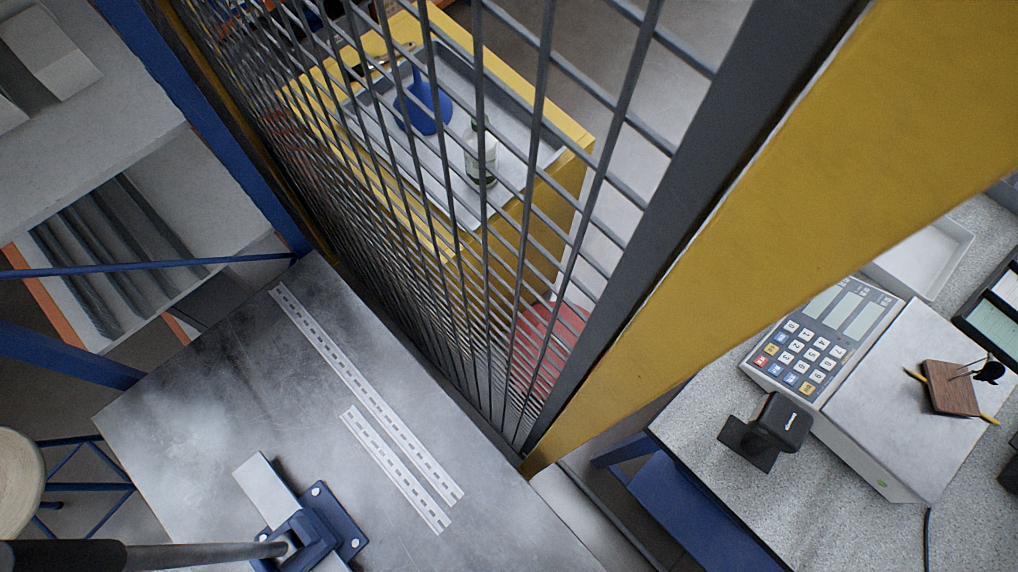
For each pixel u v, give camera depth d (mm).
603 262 2099
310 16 2320
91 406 1863
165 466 1043
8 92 859
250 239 1180
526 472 1754
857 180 157
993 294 1075
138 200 1209
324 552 908
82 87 873
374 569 984
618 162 2270
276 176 1514
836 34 153
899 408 901
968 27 114
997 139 123
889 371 924
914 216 151
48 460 1796
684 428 988
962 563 914
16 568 318
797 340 1000
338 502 1016
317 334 1144
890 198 153
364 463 1051
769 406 815
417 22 1342
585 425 640
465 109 380
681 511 1619
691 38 2533
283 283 1187
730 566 1566
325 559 944
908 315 962
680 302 280
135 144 839
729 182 228
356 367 1120
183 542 995
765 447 904
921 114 132
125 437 1061
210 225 1191
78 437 1594
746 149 198
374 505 1023
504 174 1179
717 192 226
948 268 1087
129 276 1143
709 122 202
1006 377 923
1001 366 828
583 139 1221
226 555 618
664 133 2330
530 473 1664
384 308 1882
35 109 860
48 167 821
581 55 2483
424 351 1827
